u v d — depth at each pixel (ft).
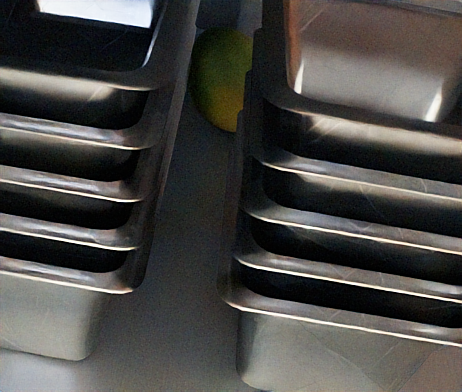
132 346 1.584
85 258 1.281
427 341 1.300
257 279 1.316
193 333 1.636
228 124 2.246
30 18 1.953
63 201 1.200
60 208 1.213
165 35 1.155
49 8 1.961
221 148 2.298
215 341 1.623
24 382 1.471
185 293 1.739
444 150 1.055
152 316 1.665
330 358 1.393
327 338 1.351
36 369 1.502
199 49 2.068
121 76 1.020
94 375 1.506
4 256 1.319
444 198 1.051
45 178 1.142
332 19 1.434
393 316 1.297
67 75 1.004
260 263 1.190
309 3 1.423
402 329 1.246
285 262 1.199
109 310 1.665
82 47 1.847
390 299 1.253
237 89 2.109
